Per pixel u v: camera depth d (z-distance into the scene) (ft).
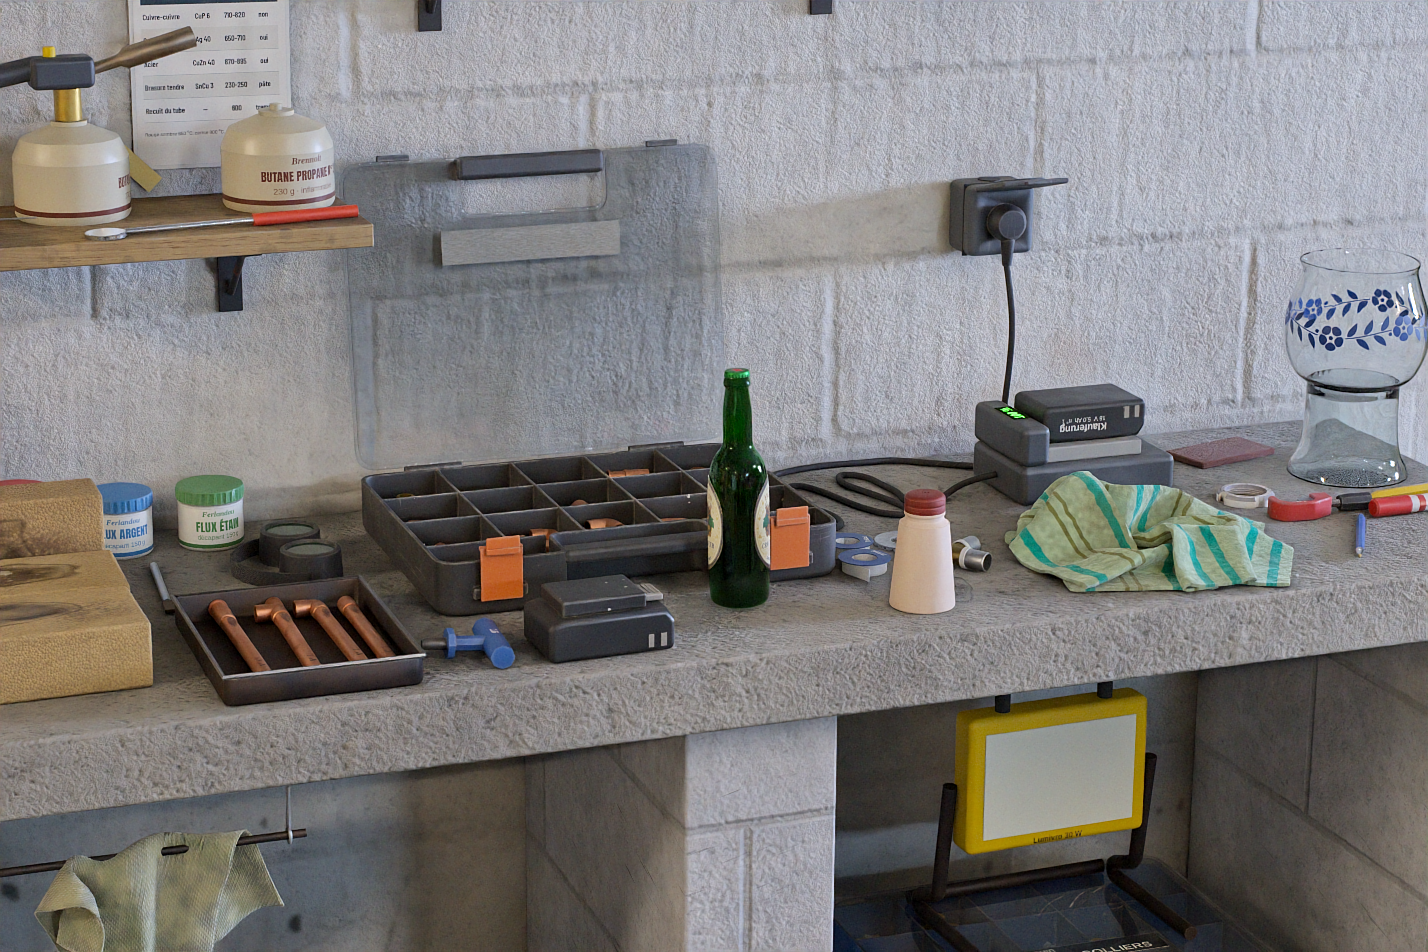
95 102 9.636
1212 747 11.606
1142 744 10.495
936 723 11.330
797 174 10.548
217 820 10.429
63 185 9.261
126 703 8.498
